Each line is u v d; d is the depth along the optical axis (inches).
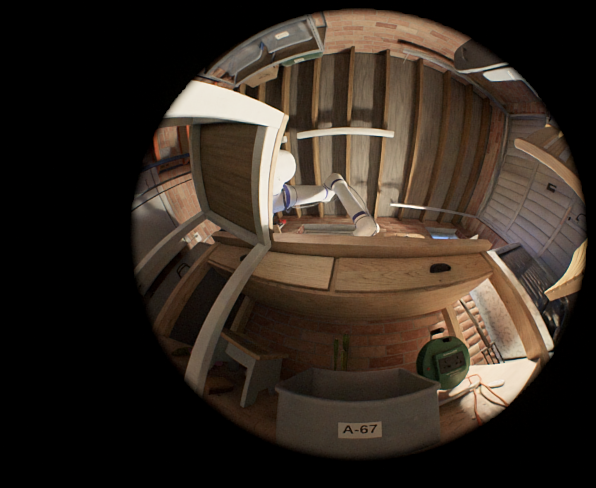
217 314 2.94
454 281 10.97
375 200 63.74
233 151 4.29
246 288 13.67
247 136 3.96
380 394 6.00
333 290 10.80
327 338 19.50
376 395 5.90
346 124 38.75
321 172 54.67
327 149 46.82
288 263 12.51
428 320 22.54
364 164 52.51
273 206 16.08
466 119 25.27
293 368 11.66
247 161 5.21
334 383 7.51
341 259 13.82
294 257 13.44
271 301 16.18
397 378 8.06
